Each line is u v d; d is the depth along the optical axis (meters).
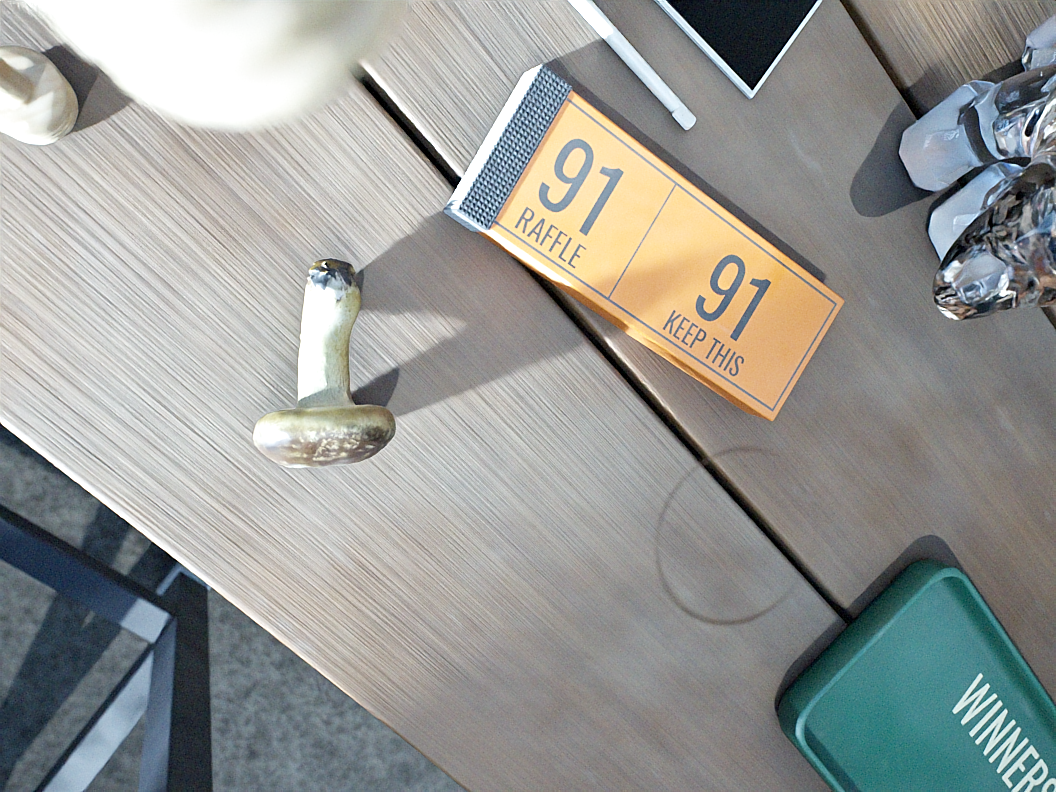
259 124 0.264
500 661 0.316
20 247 0.251
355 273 0.279
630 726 0.337
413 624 0.304
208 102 0.054
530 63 0.286
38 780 0.994
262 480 0.281
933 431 0.359
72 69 0.248
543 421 0.307
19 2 0.242
